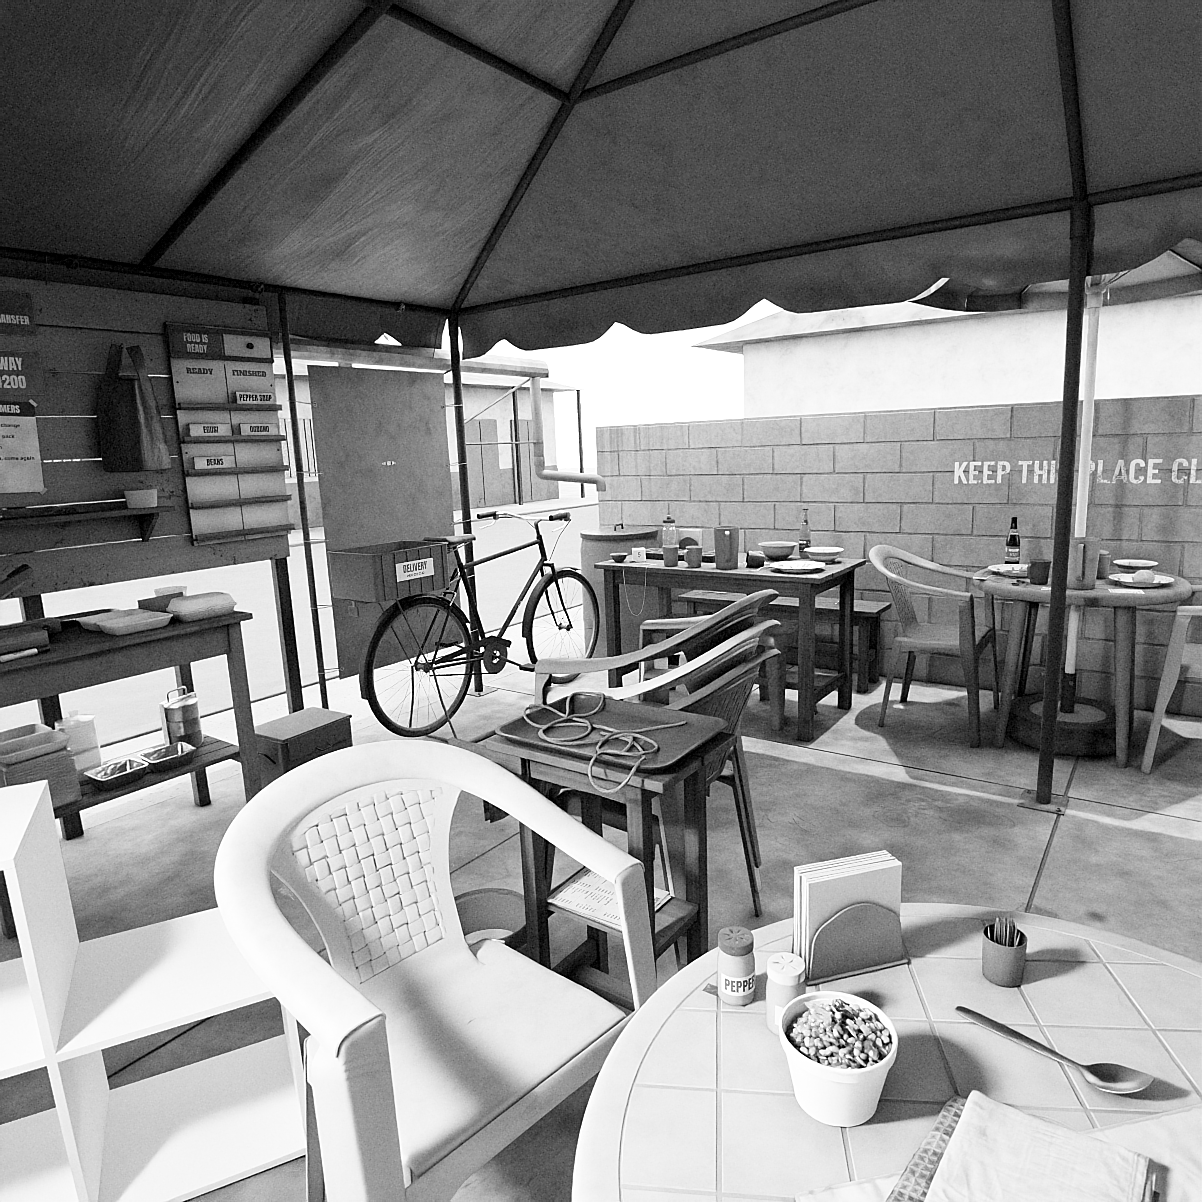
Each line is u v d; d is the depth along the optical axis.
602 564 3.989
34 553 2.671
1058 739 3.222
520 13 2.136
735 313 3.252
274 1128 1.550
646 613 4.865
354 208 2.820
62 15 1.702
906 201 2.651
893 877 0.903
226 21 1.873
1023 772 3.108
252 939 1.055
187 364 3.023
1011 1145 0.651
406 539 3.962
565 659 1.928
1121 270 2.471
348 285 3.447
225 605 2.709
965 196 2.579
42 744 2.462
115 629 2.446
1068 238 2.539
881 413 4.194
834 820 2.788
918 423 4.092
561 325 3.765
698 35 2.254
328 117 2.342
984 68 2.130
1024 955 0.864
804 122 2.414
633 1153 0.683
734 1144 0.688
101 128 2.037
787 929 0.995
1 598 2.426
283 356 3.450
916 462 4.132
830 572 3.475
